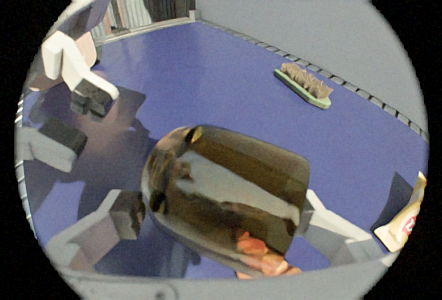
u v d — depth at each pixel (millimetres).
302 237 219
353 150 320
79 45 417
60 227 204
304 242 215
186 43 595
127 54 527
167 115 352
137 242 205
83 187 244
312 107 397
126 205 77
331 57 496
